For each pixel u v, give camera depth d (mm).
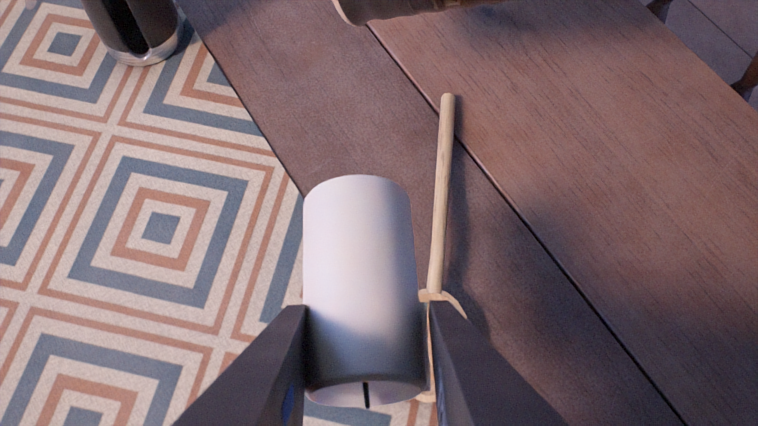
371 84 386
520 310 325
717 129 372
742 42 1331
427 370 209
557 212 349
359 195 217
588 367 313
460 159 364
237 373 148
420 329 208
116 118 373
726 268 335
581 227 345
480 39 401
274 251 337
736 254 338
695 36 1338
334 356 191
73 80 385
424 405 303
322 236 214
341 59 395
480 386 136
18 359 313
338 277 203
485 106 379
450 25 406
